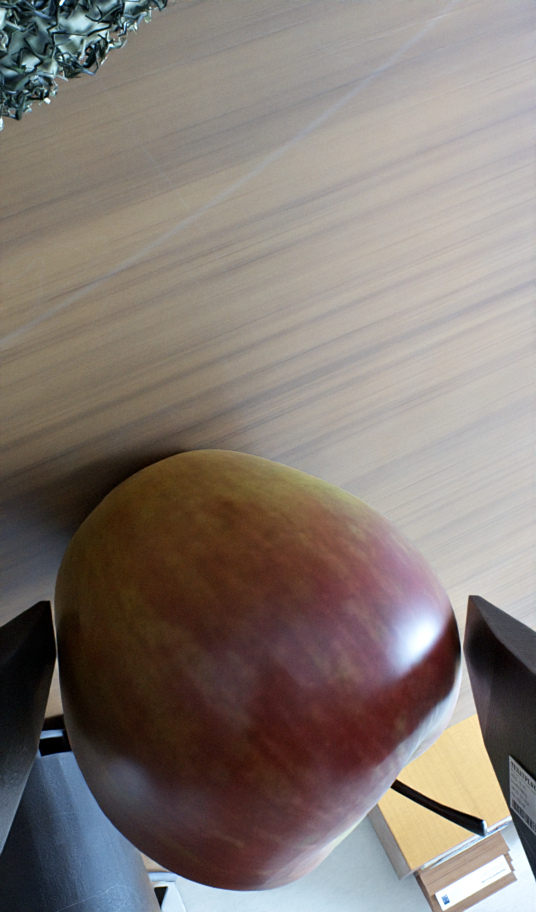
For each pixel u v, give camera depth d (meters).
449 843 2.029
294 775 0.096
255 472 0.119
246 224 0.098
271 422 0.137
